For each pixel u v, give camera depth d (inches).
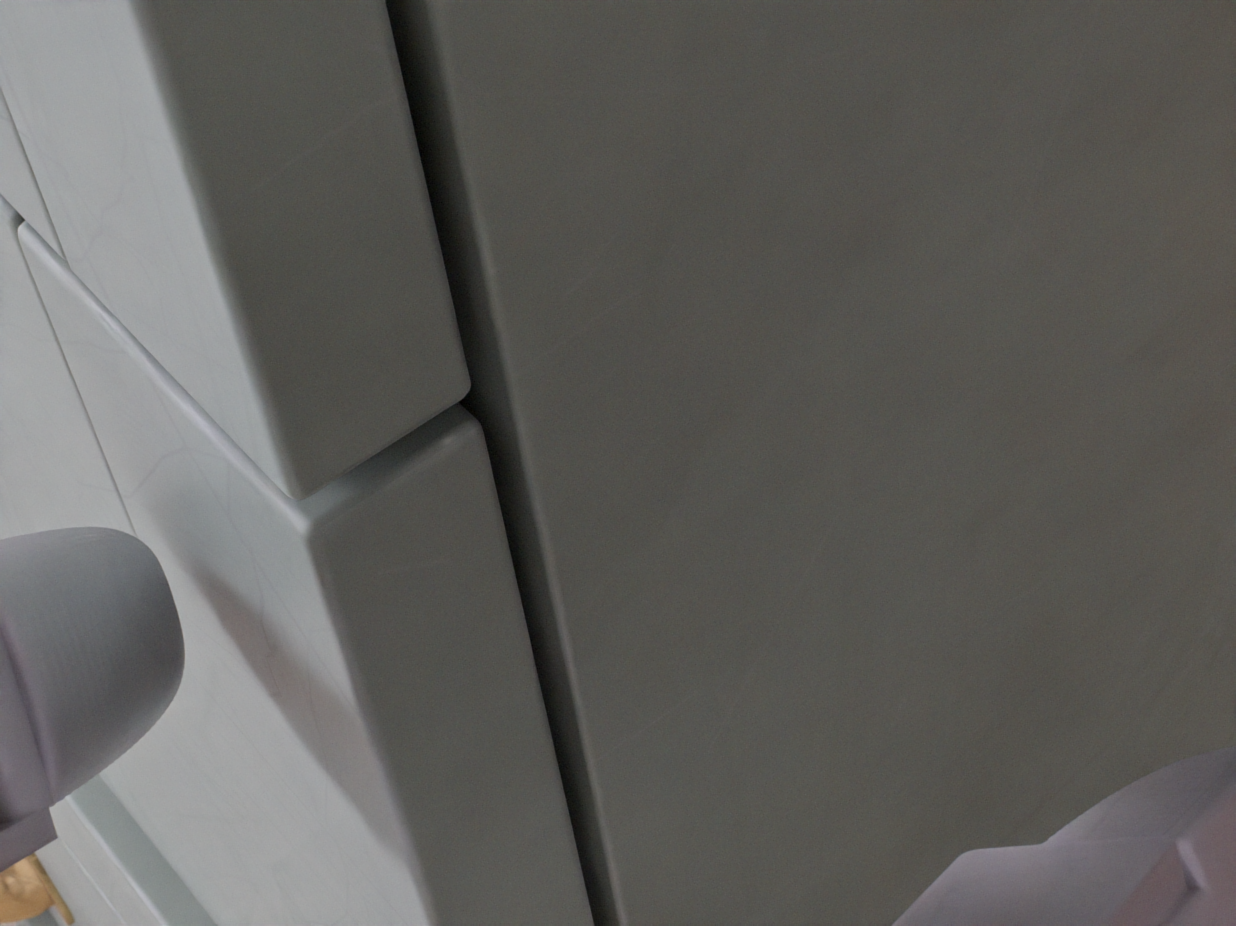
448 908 9.49
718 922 10.85
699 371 8.42
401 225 7.20
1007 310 9.44
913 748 11.07
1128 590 11.52
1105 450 10.58
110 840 18.34
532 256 7.54
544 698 9.44
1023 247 9.25
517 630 8.72
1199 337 10.53
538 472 8.18
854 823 11.13
